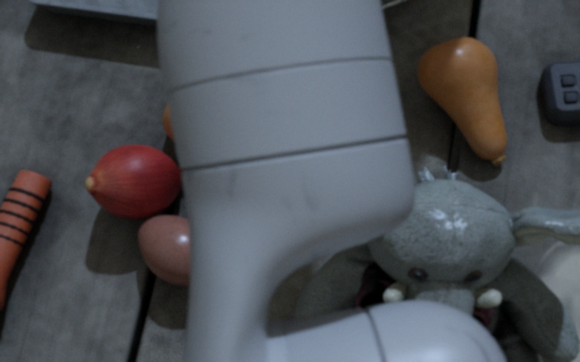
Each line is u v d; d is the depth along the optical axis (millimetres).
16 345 805
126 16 858
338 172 262
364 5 272
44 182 826
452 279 602
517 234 610
